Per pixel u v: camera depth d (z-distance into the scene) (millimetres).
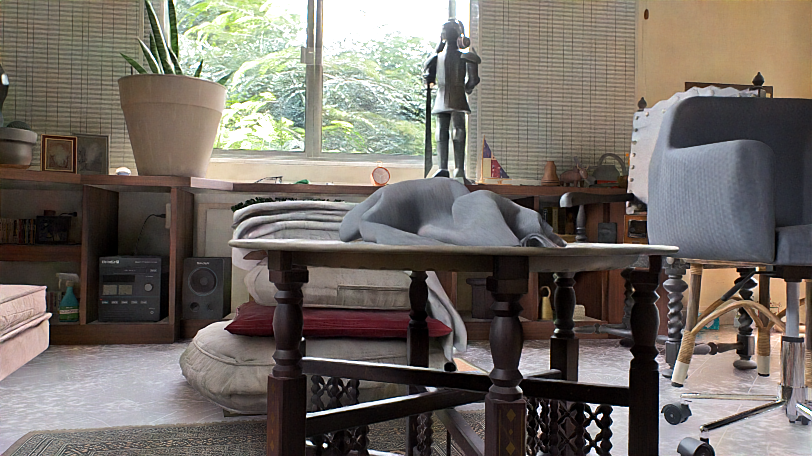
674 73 3942
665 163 1706
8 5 3253
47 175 2805
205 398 2028
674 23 3945
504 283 608
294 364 703
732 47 4002
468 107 3415
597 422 788
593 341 3245
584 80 3704
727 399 1704
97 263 3114
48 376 2302
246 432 1668
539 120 3662
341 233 883
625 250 630
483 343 3138
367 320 1951
